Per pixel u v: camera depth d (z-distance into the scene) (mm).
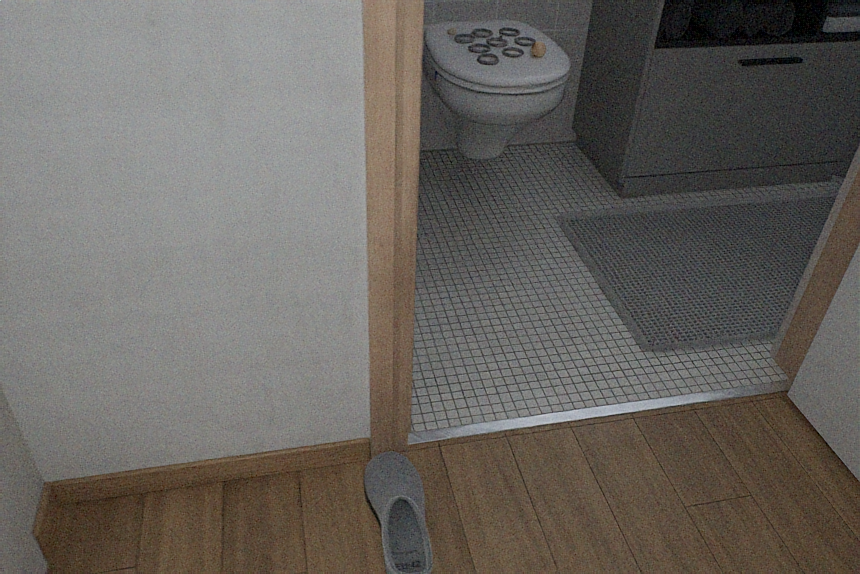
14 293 1035
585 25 2318
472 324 1744
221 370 1203
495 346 1684
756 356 1687
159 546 1240
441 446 1439
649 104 2072
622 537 1287
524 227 2103
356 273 1141
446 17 2209
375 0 885
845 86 2178
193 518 1287
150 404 1215
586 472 1399
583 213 2158
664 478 1394
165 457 1298
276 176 1011
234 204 1024
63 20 836
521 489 1362
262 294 1127
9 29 830
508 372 1615
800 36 2045
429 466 1398
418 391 1558
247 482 1353
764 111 2171
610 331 1741
